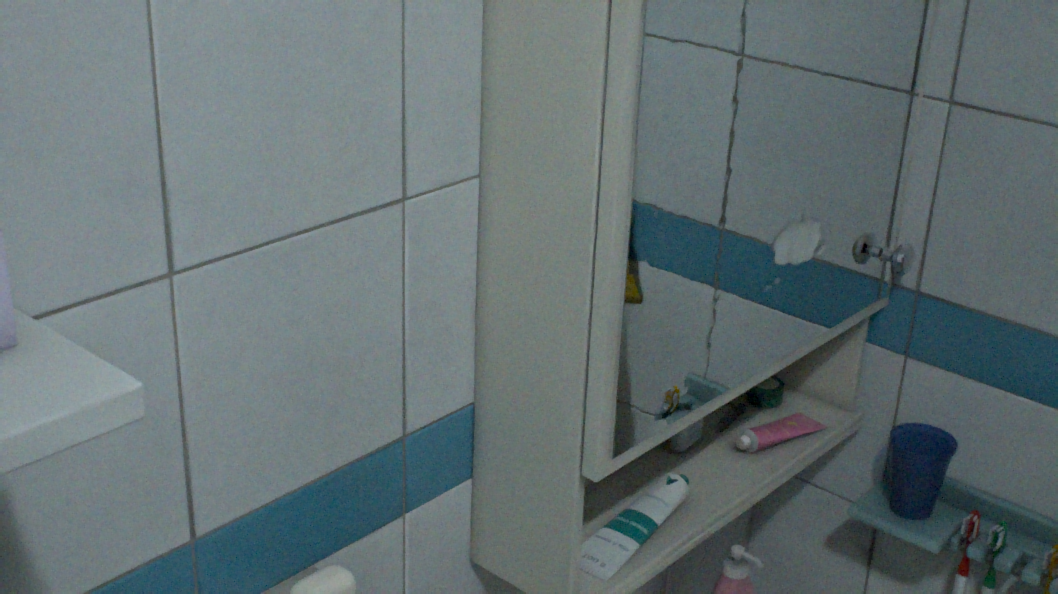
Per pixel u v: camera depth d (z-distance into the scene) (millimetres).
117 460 847
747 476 1306
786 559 1589
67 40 732
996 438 1355
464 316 1070
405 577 1119
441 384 1074
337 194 922
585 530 1210
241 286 881
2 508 792
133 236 804
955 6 1252
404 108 949
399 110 943
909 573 1476
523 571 1133
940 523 1364
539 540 1107
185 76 797
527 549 1121
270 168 869
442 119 979
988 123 1264
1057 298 1269
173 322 850
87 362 581
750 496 1267
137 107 779
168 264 833
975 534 1334
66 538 835
